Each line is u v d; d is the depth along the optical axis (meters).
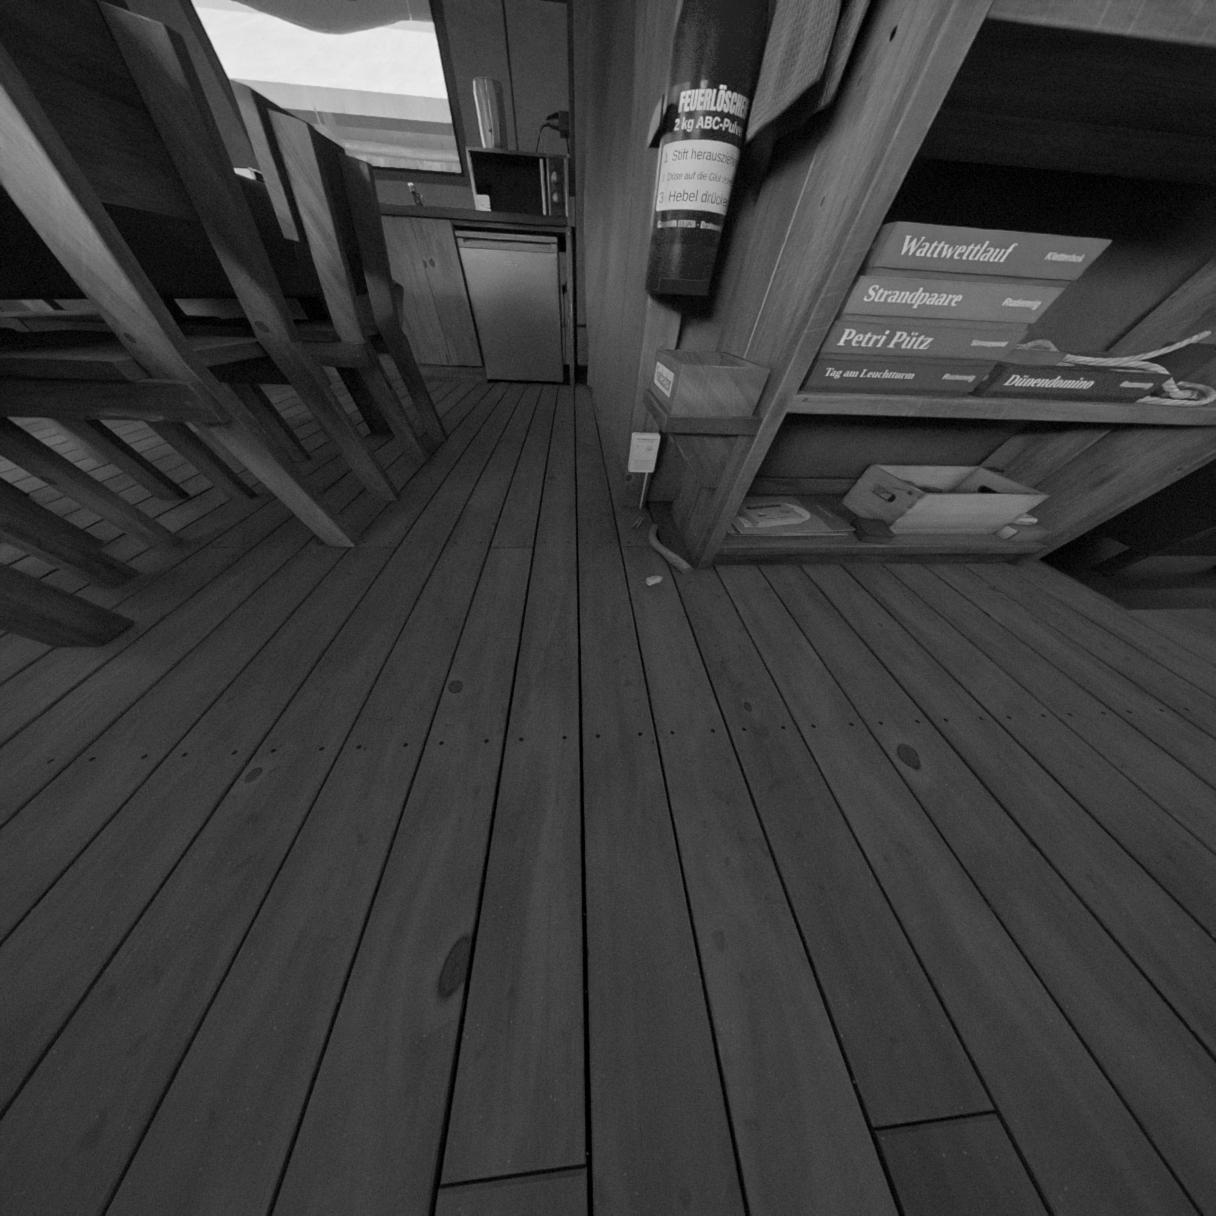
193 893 0.358
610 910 0.361
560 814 0.426
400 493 1.070
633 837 0.411
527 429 1.631
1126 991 0.333
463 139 1.901
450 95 1.784
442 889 0.368
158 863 0.375
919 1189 0.253
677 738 0.506
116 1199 0.238
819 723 0.534
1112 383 0.522
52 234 0.388
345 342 0.923
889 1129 0.272
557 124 1.758
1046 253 0.394
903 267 0.394
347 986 0.315
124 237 0.557
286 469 0.658
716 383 0.479
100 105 0.419
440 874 0.378
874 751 0.504
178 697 0.523
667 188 0.467
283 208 0.716
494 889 0.370
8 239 0.443
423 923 0.348
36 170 0.351
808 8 0.320
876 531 0.794
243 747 0.471
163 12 1.569
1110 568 0.866
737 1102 0.277
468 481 1.158
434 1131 0.262
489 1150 0.257
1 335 0.601
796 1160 0.259
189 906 0.350
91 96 0.411
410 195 2.060
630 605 0.724
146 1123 0.261
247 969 0.320
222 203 0.531
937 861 0.405
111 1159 0.249
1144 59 0.291
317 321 1.082
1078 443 0.777
